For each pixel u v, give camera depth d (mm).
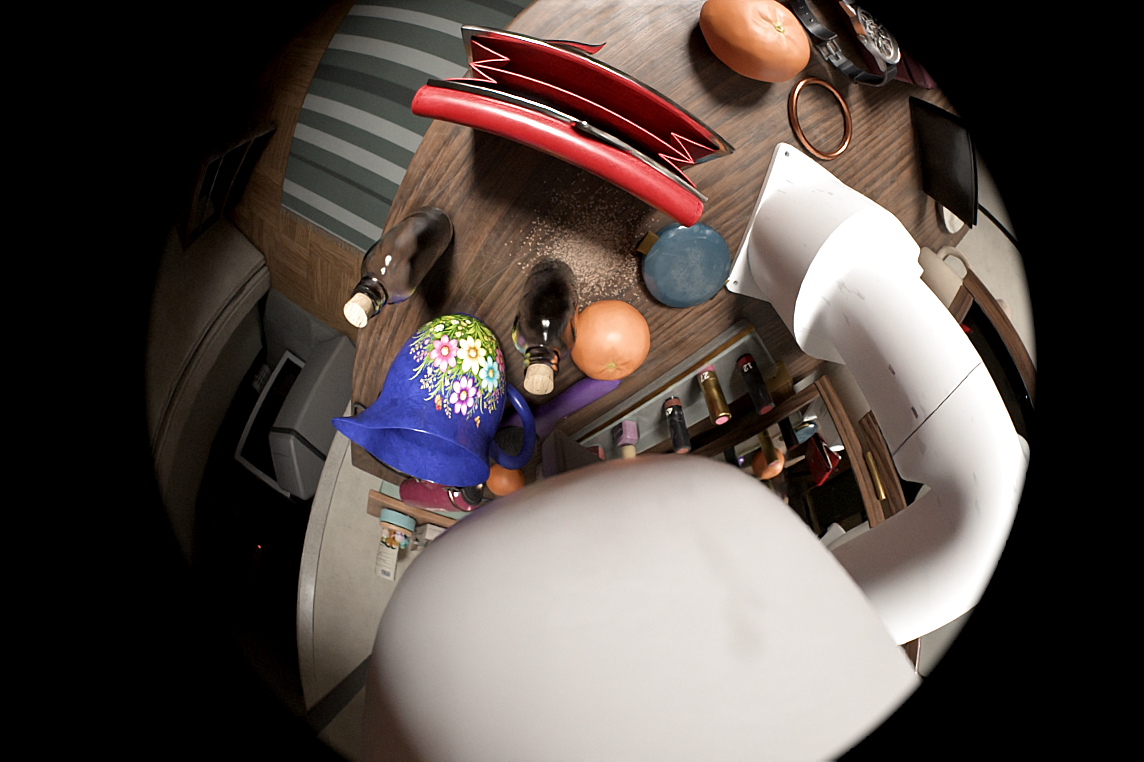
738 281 205
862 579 63
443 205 159
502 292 218
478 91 61
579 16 70
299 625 298
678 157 96
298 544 1784
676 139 86
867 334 96
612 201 167
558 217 175
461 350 181
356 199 670
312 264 811
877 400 93
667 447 419
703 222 176
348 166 564
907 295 71
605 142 79
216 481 666
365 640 478
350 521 730
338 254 818
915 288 68
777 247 144
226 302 456
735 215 169
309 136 394
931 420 53
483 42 53
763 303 226
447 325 192
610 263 203
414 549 869
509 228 178
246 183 338
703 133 80
